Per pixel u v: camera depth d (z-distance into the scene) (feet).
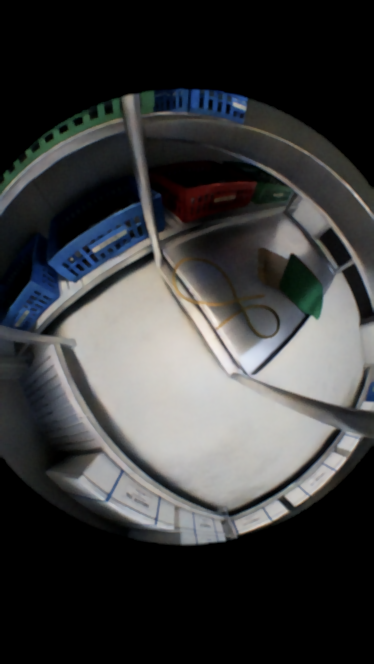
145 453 1.437
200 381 1.736
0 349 0.930
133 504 0.431
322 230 2.055
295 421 1.523
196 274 1.274
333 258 2.418
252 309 1.210
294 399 0.421
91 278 1.474
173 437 1.532
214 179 1.691
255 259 1.338
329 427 1.340
